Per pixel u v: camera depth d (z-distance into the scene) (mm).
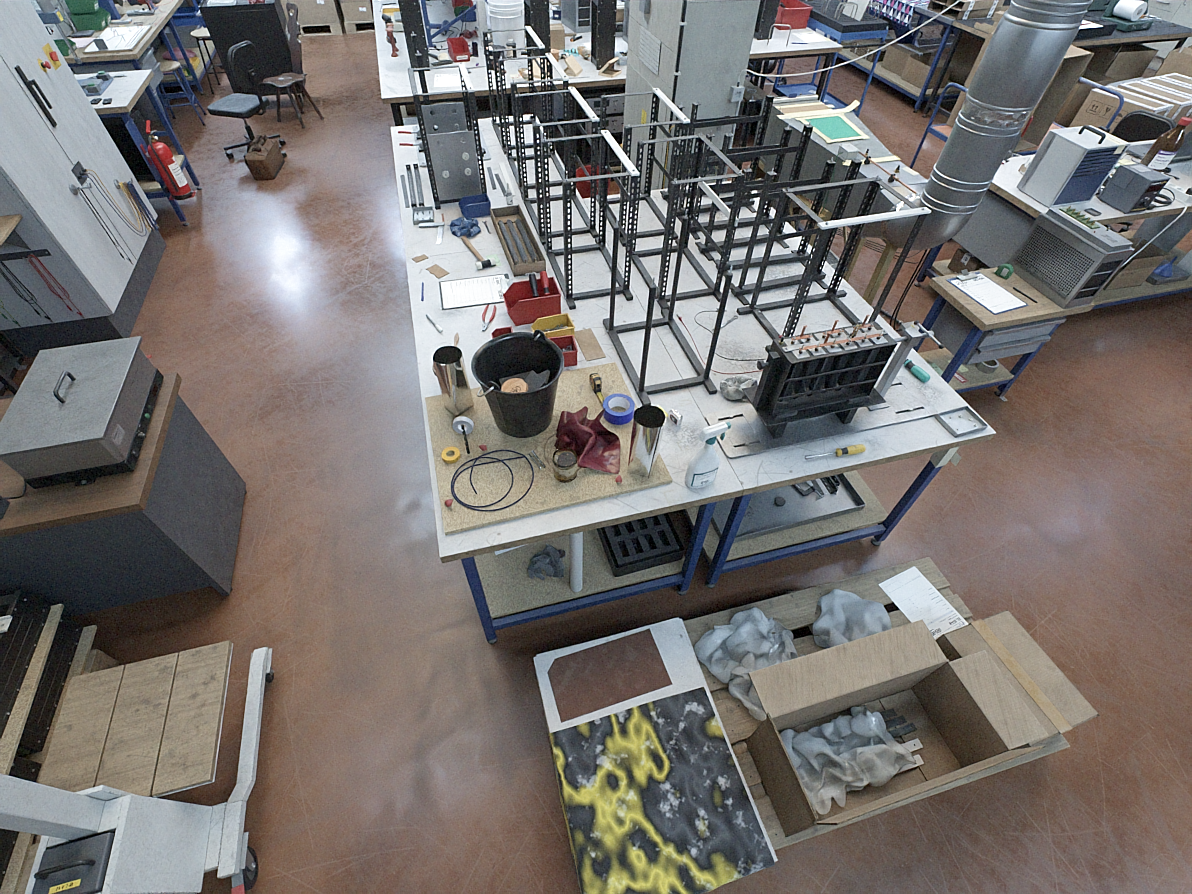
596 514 1812
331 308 3919
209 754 1758
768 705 1820
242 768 1967
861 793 1920
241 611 2481
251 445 3103
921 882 1885
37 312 3343
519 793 2042
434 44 5048
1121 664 2361
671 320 2442
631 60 3748
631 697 1996
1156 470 3040
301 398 3343
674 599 2534
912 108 6474
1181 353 3677
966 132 2614
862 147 3476
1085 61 3773
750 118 2809
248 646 2381
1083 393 3425
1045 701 1913
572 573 2255
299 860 1910
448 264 2750
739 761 1986
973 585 2591
